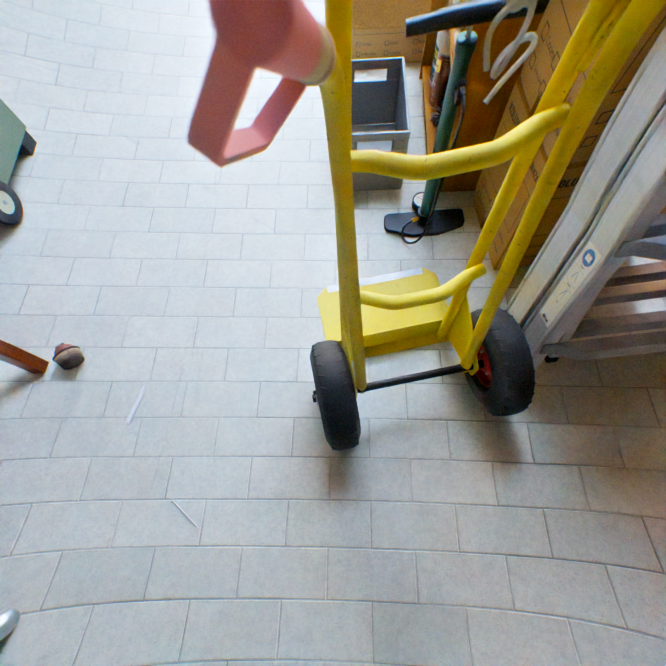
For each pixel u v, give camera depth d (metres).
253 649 0.940
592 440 1.088
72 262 1.352
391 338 1.182
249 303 1.277
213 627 0.958
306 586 0.979
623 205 0.751
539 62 0.973
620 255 0.779
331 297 1.271
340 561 0.996
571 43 0.516
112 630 0.967
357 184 1.401
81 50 1.716
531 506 1.031
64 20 1.765
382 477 1.065
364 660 0.926
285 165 1.490
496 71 0.513
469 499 1.040
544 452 1.079
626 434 1.092
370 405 1.139
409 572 0.984
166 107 1.613
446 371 1.024
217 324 1.252
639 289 1.064
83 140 1.552
